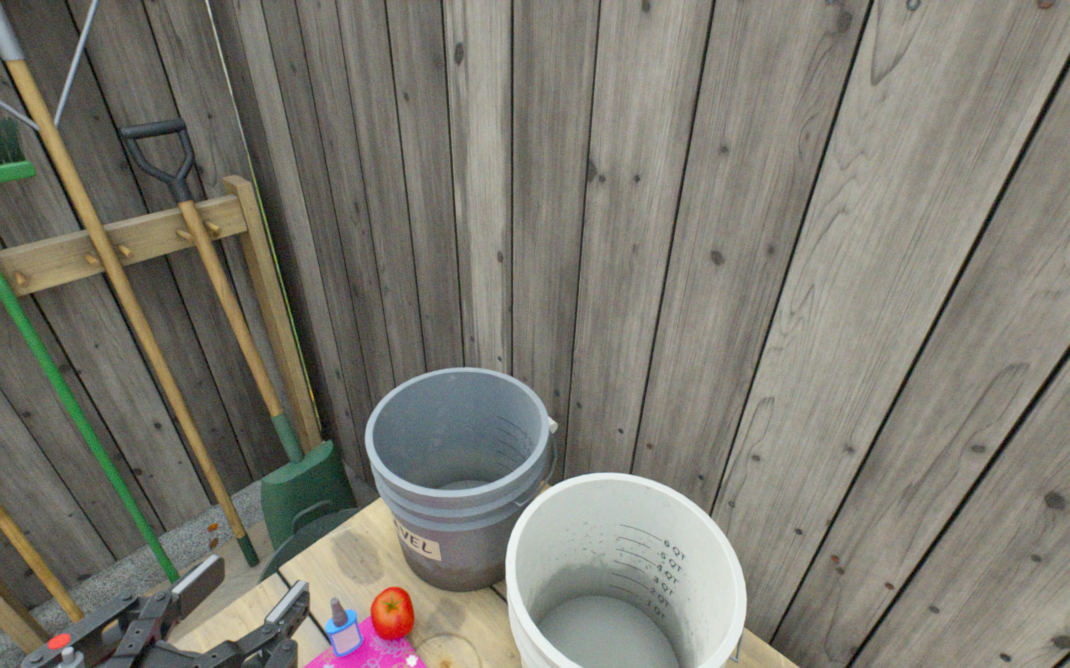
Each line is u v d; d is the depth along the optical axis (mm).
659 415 809
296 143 1253
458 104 837
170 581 1552
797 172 542
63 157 1088
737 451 732
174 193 1251
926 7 428
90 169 1238
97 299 1347
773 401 664
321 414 1961
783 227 573
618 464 918
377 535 881
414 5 816
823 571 716
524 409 832
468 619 771
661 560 712
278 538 1577
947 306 500
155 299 1444
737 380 689
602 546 743
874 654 713
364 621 762
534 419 807
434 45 820
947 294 497
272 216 1529
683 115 599
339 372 1658
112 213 1301
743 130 563
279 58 1151
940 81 440
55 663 297
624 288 755
